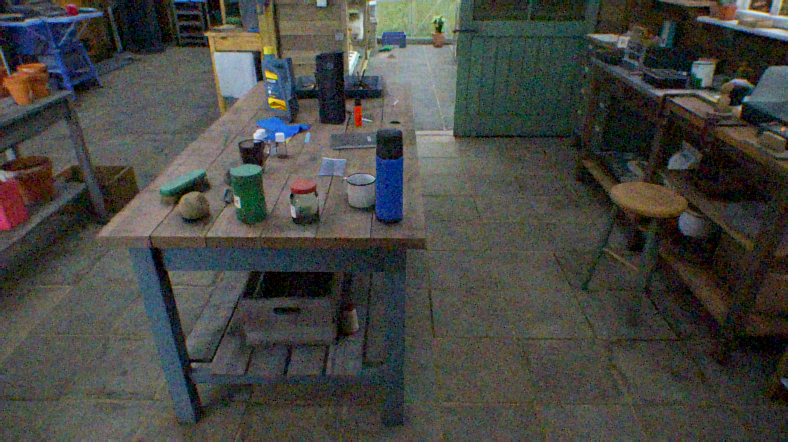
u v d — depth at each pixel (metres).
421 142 4.374
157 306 1.532
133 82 6.301
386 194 1.372
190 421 1.771
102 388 1.919
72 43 5.607
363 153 1.912
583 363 2.042
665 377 1.976
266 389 1.916
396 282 1.482
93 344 2.131
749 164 1.874
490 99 4.348
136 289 2.478
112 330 2.212
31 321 2.263
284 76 2.291
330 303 1.705
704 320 2.281
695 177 2.336
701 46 3.098
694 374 1.990
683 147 2.911
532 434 1.742
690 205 2.616
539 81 4.272
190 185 1.569
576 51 4.154
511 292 2.463
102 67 6.988
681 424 1.780
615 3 4.021
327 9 4.060
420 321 2.269
